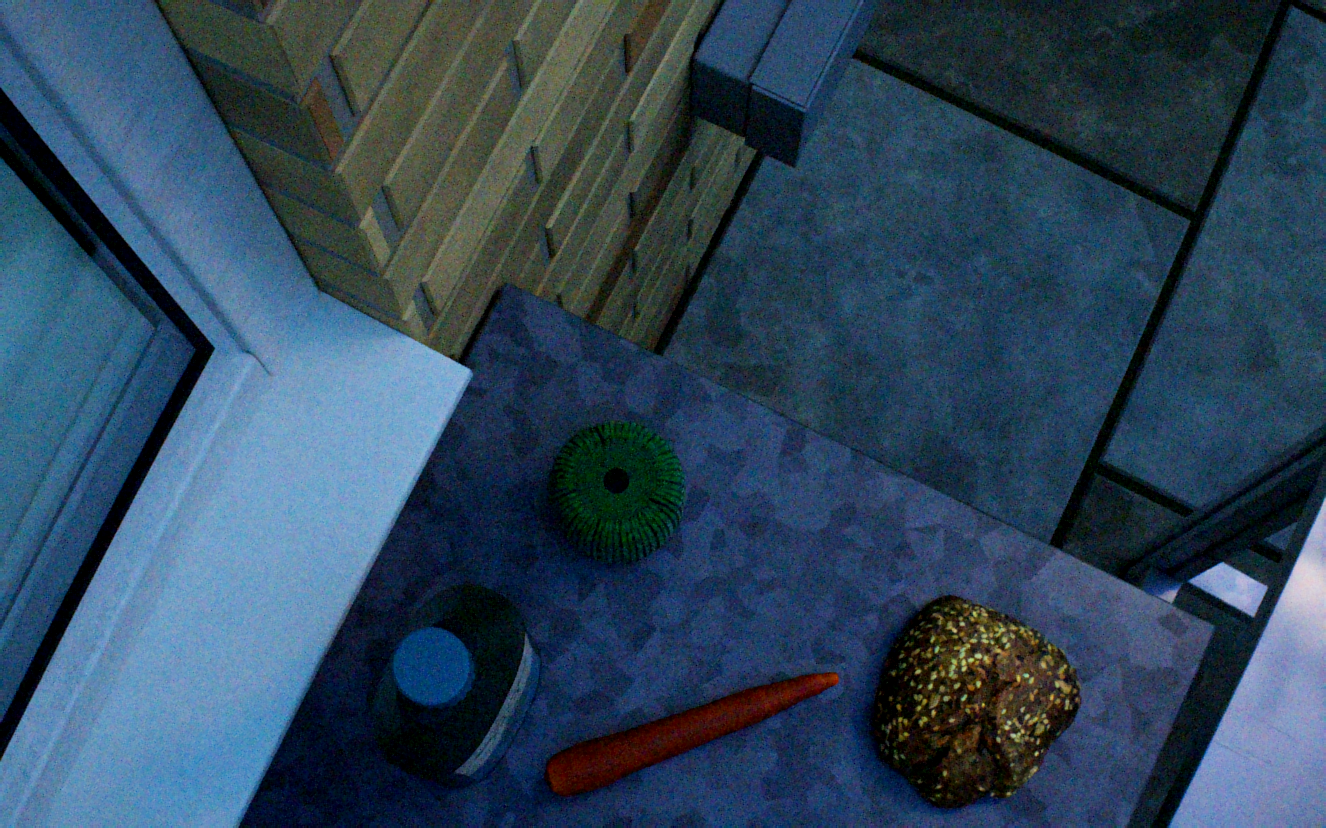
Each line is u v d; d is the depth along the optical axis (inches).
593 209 53.90
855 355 82.11
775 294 82.62
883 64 85.01
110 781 38.49
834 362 82.03
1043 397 81.80
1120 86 84.76
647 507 42.66
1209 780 50.19
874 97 84.53
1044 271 82.96
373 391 40.43
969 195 83.63
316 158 30.49
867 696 44.64
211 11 25.68
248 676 39.24
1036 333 82.38
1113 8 85.56
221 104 30.09
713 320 82.36
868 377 81.91
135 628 38.39
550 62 41.14
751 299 82.57
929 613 44.21
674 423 45.93
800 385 81.82
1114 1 85.63
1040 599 45.14
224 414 37.97
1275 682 50.74
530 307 46.49
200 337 36.84
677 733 43.42
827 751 44.37
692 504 45.54
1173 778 78.48
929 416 81.59
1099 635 44.97
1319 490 53.05
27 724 36.43
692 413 45.99
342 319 40.52
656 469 42.83
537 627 44.91
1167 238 83.34
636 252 64.94
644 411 45.99
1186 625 45.03
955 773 43.25
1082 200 83.65
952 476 81.07
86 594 36.89
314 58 27.51
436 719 36.33
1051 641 44.93
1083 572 45.27
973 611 43.99
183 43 27.80
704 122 65.69
